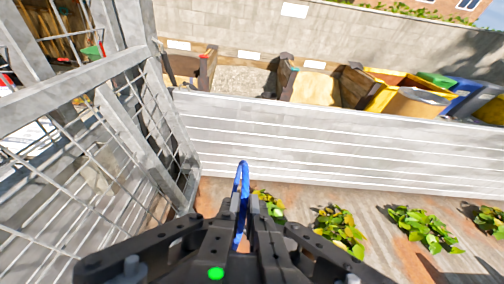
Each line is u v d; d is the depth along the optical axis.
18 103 0.165
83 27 3.541
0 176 1.484
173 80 0.503
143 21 0.357
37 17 3.436
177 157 0.676
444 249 0.638
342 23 3.511
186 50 3.746
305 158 0.679
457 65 4.032
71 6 3.319
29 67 0.196
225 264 0.071
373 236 0.642
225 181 0.747
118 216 0.446
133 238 0.089
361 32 3.611
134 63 0.327
